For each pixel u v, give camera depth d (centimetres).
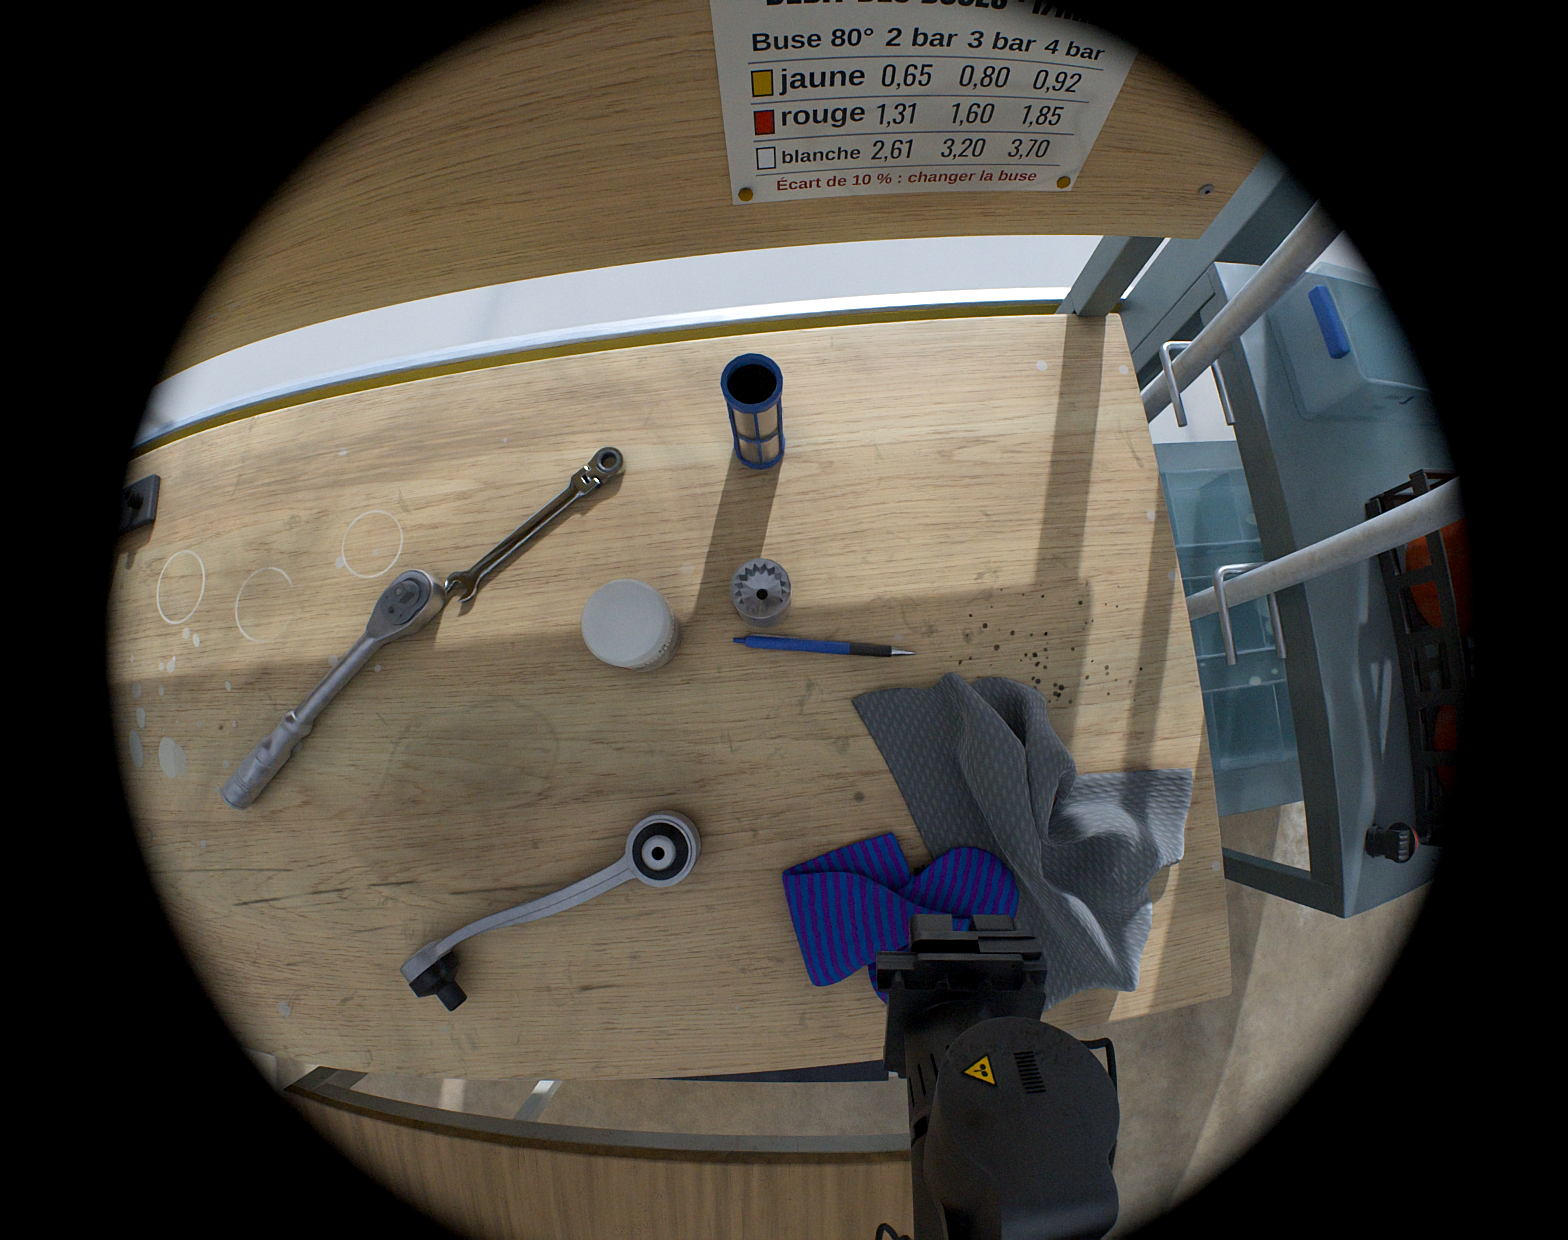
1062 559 46.8
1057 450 48.1
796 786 44.6
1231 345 46.7
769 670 45.8
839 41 23.7
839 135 29.2
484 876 43.8
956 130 29.1
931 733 44.8
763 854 44.0
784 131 28.7
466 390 49.2
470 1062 41.8
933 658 45.8
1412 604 41.8
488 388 49.2
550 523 47.5
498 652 46.1
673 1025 42.3
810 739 45.1
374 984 42.6
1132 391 48.8
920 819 44.1
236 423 49.2
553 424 48.6
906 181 32.6
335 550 47.3
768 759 44.9
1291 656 44.7
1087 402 48.7
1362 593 42.3
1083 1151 15.0
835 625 46.2
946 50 24.3
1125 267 43.2
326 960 42.8
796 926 41.6
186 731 45.3
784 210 34.2
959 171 32.0
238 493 48.2
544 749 45.1
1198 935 42.8
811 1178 42.6
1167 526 47.2
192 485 48.4
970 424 48.4
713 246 36.6
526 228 33.0
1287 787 79.1
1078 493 47.6
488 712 45.5
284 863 43.8
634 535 47.3
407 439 48.6
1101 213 35.5
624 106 26.1
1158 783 43.6
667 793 44.6
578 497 47.2
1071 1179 14.3
